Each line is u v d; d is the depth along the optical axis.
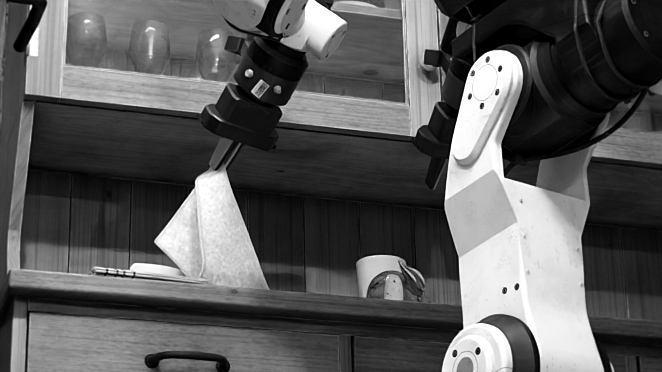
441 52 2.486
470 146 2.070
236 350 2.399
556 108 2.040
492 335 1.959
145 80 2.683
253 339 2.412
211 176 2.515
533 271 2.015
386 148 2.825
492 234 2.059
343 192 3.000
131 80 2.676
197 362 2.375
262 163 2.874
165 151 2.820
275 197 2.994
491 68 2.068
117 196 2.907
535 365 1.939
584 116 2.047
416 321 2.476
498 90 2.048
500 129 2.052
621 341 2.589
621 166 2.914
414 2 2.885
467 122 2.084
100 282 2.344
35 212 2.853
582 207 2.108
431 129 2.442
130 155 2.832
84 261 2.847
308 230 2.990
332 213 3.015
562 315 2.015
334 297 2.440
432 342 2.493
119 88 2.665
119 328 2.360
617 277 3.140
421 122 2.803
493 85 2.058
